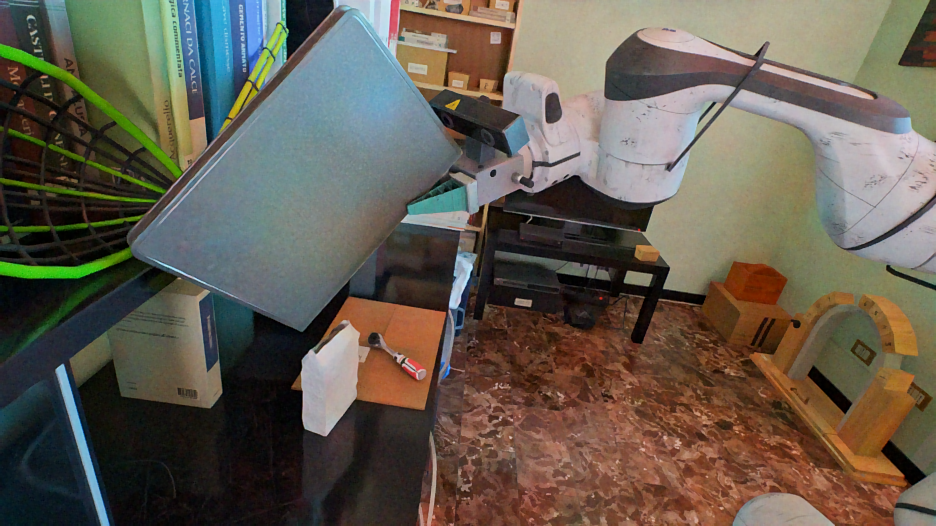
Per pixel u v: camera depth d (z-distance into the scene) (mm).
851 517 1638
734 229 2792
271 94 329
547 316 2576
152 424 718
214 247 361
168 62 490
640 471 1680
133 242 324
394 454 737
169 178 520
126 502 604
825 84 406
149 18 453
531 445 1713
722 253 2861
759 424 2019
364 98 373
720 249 2850
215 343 748
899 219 398
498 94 2303
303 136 359
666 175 489
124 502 604
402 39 2179
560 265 2930
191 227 343
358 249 449
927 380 1836
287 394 817
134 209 477
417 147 430
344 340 730
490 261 2285
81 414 405
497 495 1500
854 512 1661
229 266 377
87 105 485
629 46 443
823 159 417
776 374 2324
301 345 944
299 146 361
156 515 595
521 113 509
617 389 2087
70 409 388
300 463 696
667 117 448
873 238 418
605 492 1575
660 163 479
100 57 465
